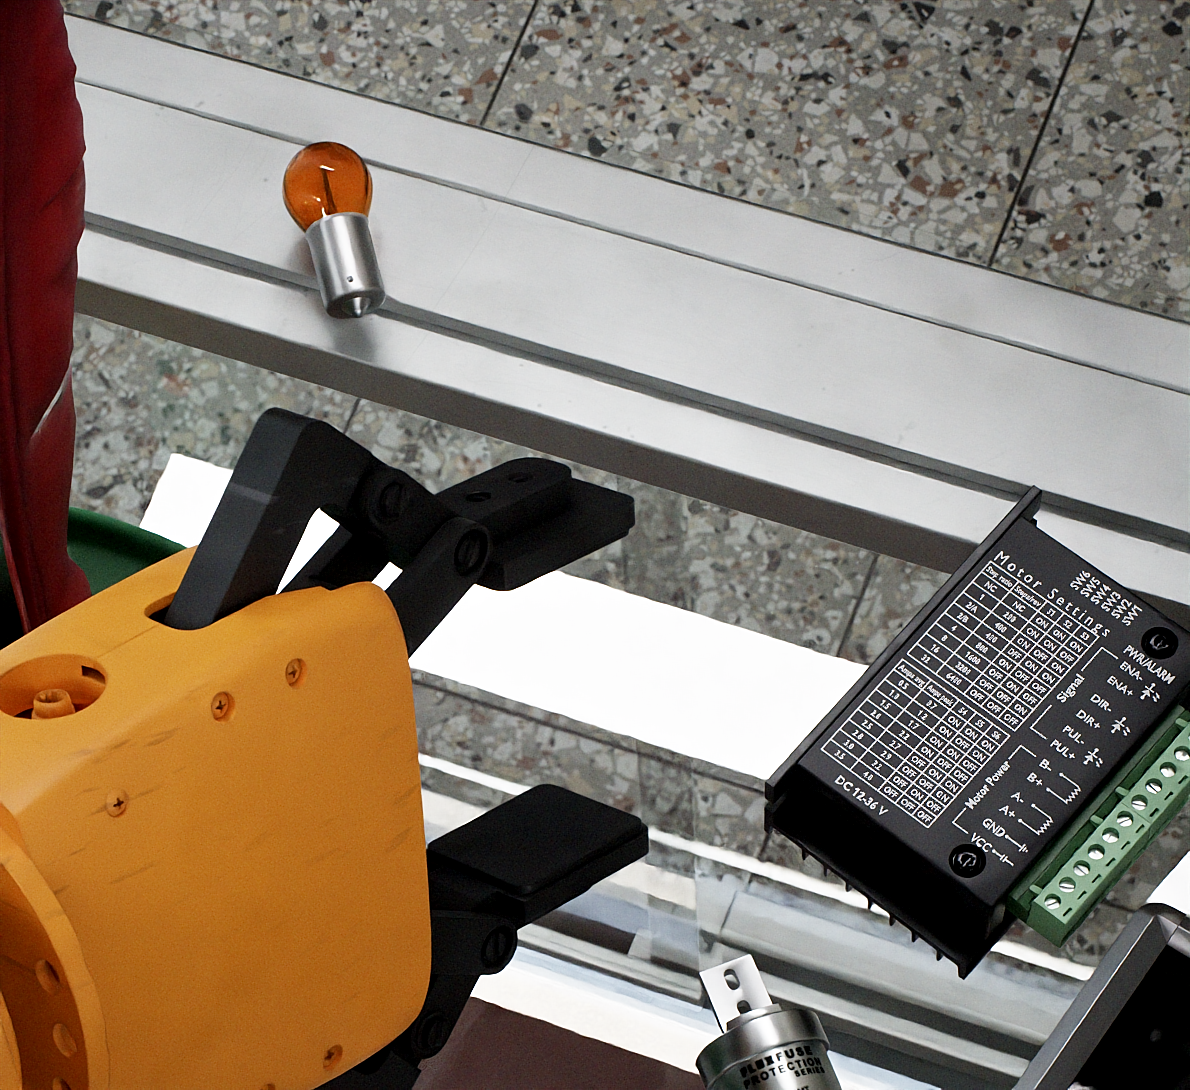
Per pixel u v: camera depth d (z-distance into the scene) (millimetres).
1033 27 2007
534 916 723
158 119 933
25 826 613
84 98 939
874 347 875
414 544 677
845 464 871
